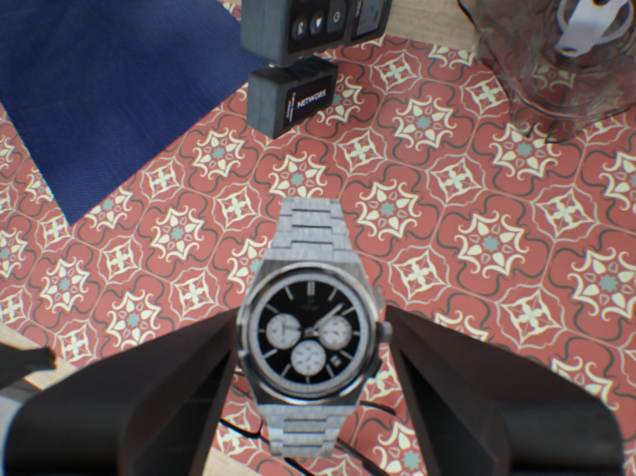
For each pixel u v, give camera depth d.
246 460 0.256
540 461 0.067
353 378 0.120
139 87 0.354
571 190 0.261
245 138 0.320
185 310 0.291
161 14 0.372
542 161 0.270
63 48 0.386
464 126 0.287
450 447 0.103
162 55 0.358
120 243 0.316
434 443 0.104
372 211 0.283
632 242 0.246
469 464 0.100
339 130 0.305
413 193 0.281
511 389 0.077
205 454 0.108
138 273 0.306
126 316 0.299
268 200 0.301
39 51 0.392
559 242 0.254
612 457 0.067
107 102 0.356
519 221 0.262
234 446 0.259
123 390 0.076
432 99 0.297
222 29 0.353
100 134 0.348
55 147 0.354
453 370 0.088
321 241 0.129
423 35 0.315
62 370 0.298
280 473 0.250
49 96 0.372
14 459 0.066
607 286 0.242
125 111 0.349
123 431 0.067
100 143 0.345
